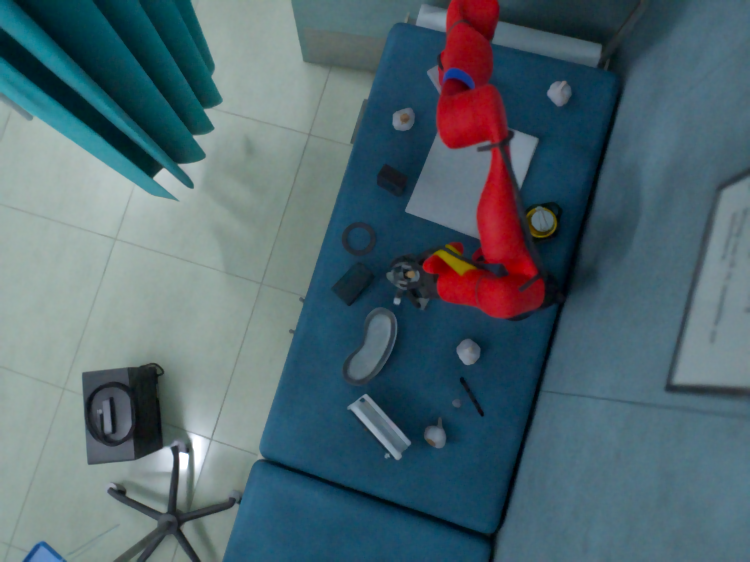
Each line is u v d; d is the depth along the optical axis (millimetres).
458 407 1585
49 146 2562
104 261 2476
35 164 2559
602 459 1101
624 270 1269
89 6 1259
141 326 2426
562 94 1615
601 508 1046
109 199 2506
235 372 2366
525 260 1094
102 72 1509
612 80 1649
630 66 1676
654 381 994
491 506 1548
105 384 2078
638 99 1519
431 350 1610
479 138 1082
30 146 2571
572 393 1356
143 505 2229
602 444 1120
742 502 698
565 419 1352
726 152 985
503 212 1076
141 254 2463
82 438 2396
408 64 1713
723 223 912
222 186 2463
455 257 1219
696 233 1003
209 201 2461
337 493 1596
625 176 1441
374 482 1584
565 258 1606
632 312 1164
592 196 1663
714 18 1197
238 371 2365
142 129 1734
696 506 781
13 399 2443
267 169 2453
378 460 1590
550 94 1631
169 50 1792
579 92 1654
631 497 955
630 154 1453
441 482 1567
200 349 2391
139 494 2346
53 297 2479
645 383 1023
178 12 1650
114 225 2490
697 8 1305
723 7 1170
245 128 2484
